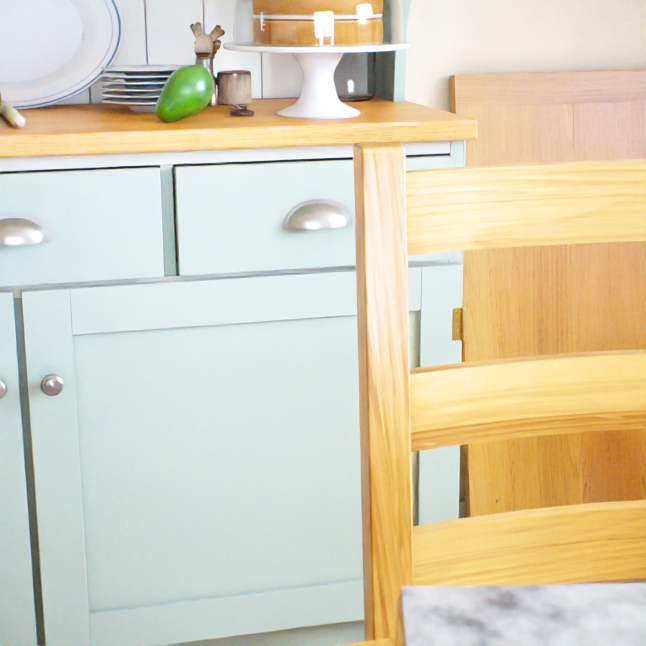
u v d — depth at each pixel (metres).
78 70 2.119
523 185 0.980
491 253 2.383
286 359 1.930
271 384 1.934
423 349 1.973
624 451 2.485
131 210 1.813
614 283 2.448
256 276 1.886
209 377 1.907
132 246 1.826
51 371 1.838
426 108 2.068
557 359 1.004
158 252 1.837
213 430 1.928
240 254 1.868
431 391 0.977
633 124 2.429
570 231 0.998
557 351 2.432
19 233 1.758
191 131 1.801
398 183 0.935
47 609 1.923
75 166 1.797
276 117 1.947
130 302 1.843
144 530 1.939
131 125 1.852
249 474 1.960
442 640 0.451
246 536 1.983
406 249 0.944
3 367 1.819
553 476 2.453
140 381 1.882
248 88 2.142
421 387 0.973
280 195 1.861
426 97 2.364
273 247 1.877
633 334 2.467
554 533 1.025
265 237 1.871
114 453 1.899
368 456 0.961
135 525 1.934
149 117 1.960
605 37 2.423
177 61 2.207
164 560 1.959
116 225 1.813
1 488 1.861
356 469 2.002
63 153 1.765
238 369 1.915
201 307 1.870
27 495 1.894
